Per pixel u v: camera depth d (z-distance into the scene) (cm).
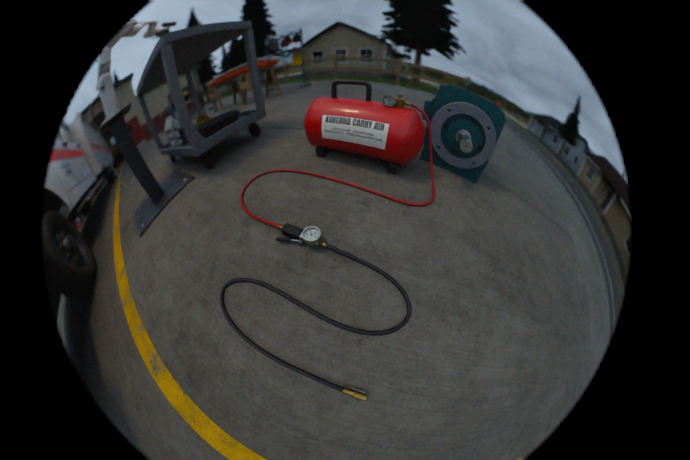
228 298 36.6
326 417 20.6
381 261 42.9
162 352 23.1
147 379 14.6
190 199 62.5
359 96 193.0
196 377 22.0
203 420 14.1
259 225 51.0
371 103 51.7
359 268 41.9
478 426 11.0
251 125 93.0
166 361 21.9
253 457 10.2
